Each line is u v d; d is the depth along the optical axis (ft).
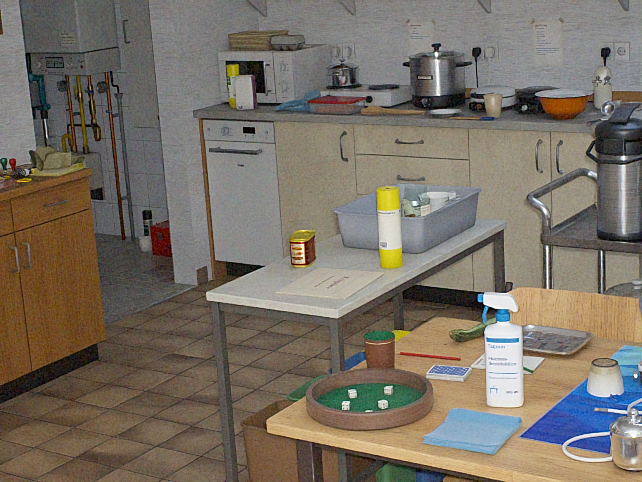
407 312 19.180
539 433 8.420
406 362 9.936
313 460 8.992
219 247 21.429
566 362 9.713
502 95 18.022
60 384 17.030
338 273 11.057
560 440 8.288
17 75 17.577
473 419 8.628
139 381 16.953
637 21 18.466
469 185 18.476
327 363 17.184
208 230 21.450
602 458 7.930
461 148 18.400
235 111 20.411
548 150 17.654
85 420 15.706
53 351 16.897
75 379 17.186
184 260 21.384
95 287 17.476
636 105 11.851
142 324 19.423
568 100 17.379
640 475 7.718
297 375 16.801
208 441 14.819
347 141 19.460
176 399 16.216
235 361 17.497
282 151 20.187
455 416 8.668
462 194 12.587
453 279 19.011
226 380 10.993
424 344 10.327
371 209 12.493
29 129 17.851
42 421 15.763
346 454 10.443
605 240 11.899
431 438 8.366
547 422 8.592
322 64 21.117
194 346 18.240
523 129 17.649
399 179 18.945
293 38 20.434
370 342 9.607
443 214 11.808
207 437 14.938
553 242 11.947
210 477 13.842
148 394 16.455
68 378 17.263
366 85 20.652
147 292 21.129
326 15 21.371
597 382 8.964
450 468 8.140
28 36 23.847
